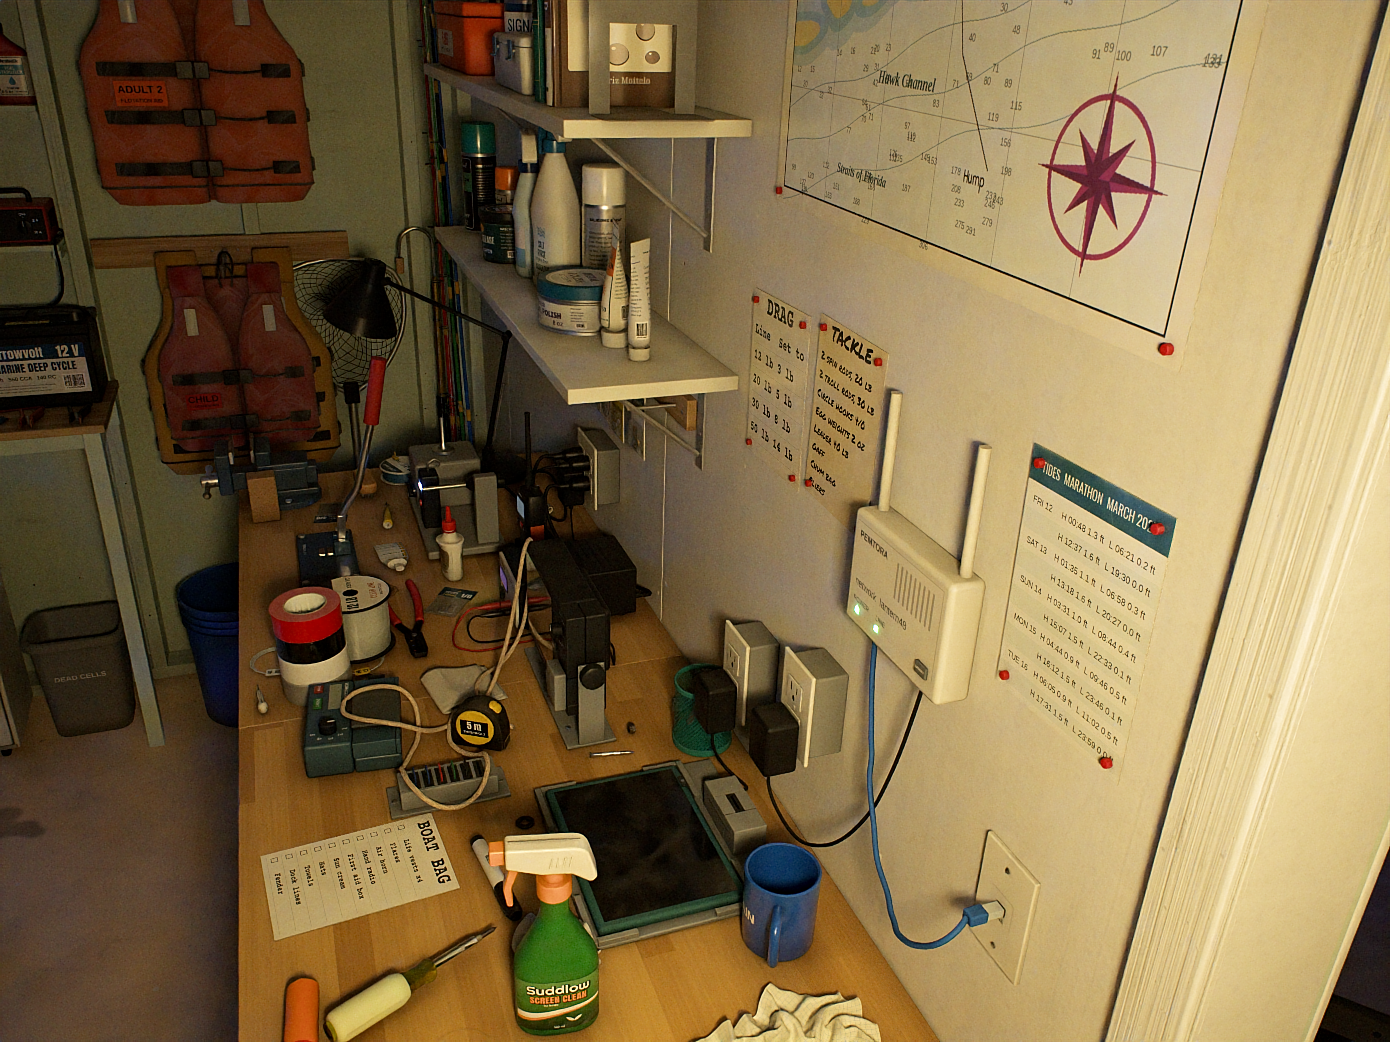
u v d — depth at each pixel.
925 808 1.070
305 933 1.191
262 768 1.441
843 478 1.143
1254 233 0.632
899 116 0.961
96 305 2.766
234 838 2.620
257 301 2.622
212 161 2.438
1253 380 0.645
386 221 2.990
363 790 1.408
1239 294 0.647
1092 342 0.770
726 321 1.399
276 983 1.130
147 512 3.092
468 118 2.870
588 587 1.506
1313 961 0.772
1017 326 0.846
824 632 1.237
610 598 1.797
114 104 2.343
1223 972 0.737
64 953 2.294
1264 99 0.615
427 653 1.695
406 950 1.175
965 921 0.938
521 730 1.534
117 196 2.418
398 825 1.349
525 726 1.542
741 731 1.527
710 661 1.614
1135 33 0.695
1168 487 0.719
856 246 1.064
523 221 1.776
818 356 1.163
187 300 2.571
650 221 1.631
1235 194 0.641
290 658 1.536
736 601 1.485
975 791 0.981
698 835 1.324
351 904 1.230
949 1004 1.071
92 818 2.667
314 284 2.994
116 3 2.275
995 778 0.949
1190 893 0.727
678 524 1.678
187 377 2.623
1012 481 0.876
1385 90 0.537
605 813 1.354
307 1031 1.046
